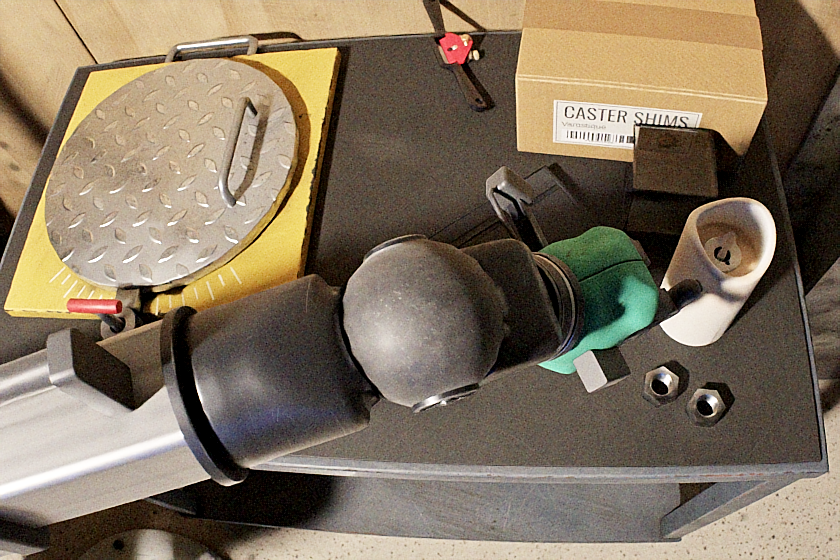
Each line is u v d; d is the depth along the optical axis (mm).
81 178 755
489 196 401
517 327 316
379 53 833
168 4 890
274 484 1229
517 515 1151
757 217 513
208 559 1280
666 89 607
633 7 657
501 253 327
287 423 272
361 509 1189
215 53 876
